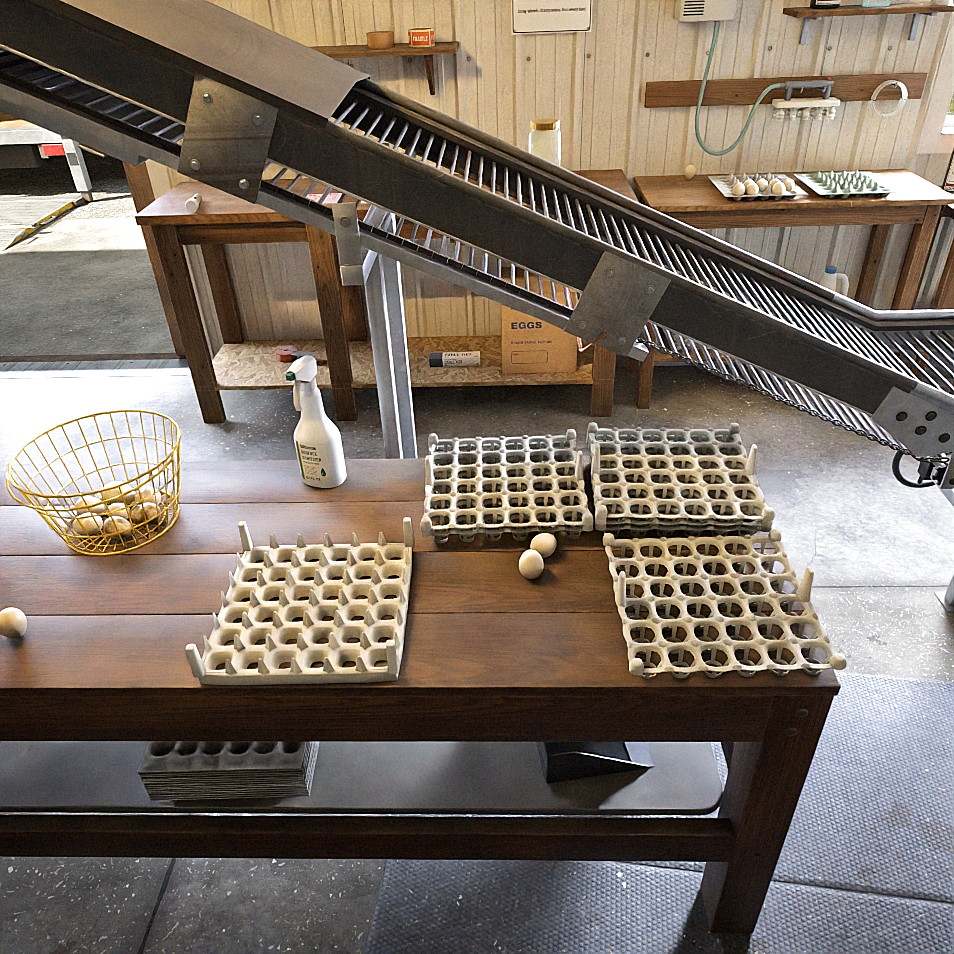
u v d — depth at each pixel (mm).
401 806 1448
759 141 3146
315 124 1219
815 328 1664
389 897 1673
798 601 1266
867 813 1795
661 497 1498
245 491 1626
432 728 1239
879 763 1901
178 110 1219
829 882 1669
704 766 1496
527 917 1629
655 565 1355
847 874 1681
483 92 3070
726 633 1205
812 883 1670
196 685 1200
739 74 3010
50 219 6015
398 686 1185
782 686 1160
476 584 1367
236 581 1361
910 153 3148
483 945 1587
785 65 2989
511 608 1315
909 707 2034
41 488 1661
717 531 1434
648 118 3108
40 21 1154
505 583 1366
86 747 1580
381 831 1429
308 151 1248
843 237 3356
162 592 1377
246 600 1353
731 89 3002
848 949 1557
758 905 1521
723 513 1444
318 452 1571
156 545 1487
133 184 3464
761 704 1186
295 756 1418
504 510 1460
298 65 1332
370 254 1421
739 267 1765
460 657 1228
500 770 1504
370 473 1666
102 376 3807
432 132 1650
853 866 1695
